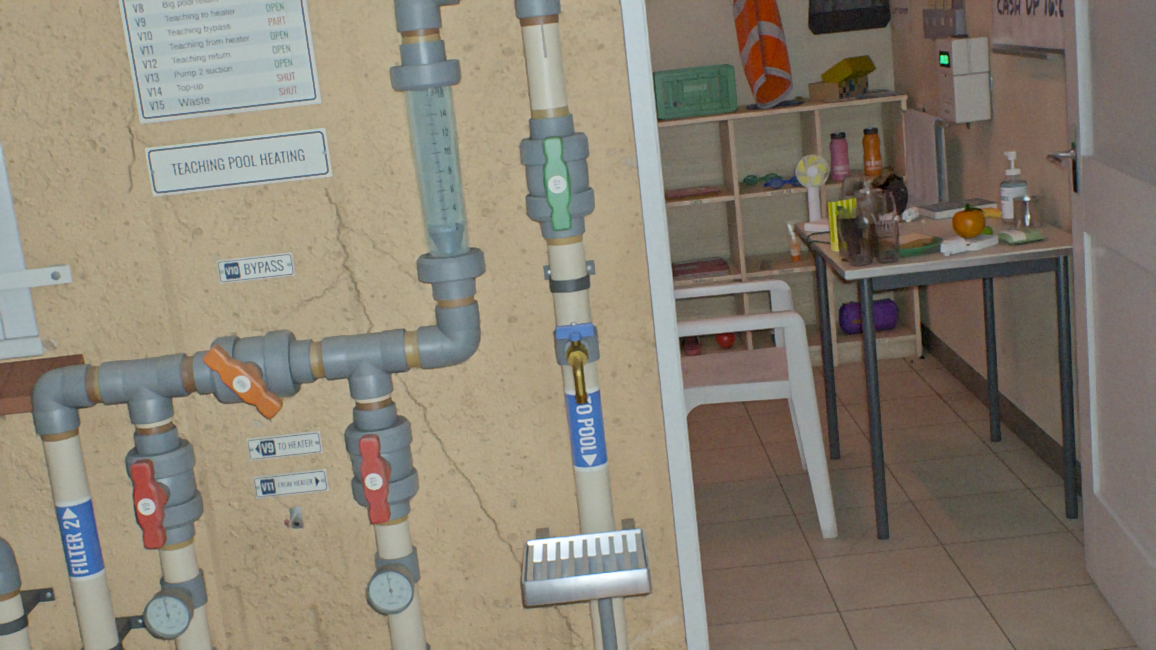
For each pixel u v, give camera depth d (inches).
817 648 127.20
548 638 87.69
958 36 172.02
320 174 81.41
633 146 81.43
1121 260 116.50
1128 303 115.65
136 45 79.78
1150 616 115.74
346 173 81.55
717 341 220.05
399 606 79.46
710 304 228.84
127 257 82.42
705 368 161.01
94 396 79.37
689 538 86.43
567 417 80.74
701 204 225.44
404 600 79.39
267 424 84.62
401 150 81.32
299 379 79.29
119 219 81.95
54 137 80.93
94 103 80.56
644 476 85.57
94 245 82.25
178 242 82.27
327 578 86.69
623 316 83.50
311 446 84.79
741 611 136.42
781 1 219.36
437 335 78.86
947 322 205.32
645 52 80.33
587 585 74.72
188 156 81.11
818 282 171.20
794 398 149.60
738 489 169.28
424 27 75.11
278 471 85.23
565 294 78.41
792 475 171.93
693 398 153.53
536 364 84.04
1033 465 166.10
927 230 157.99
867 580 140.11
